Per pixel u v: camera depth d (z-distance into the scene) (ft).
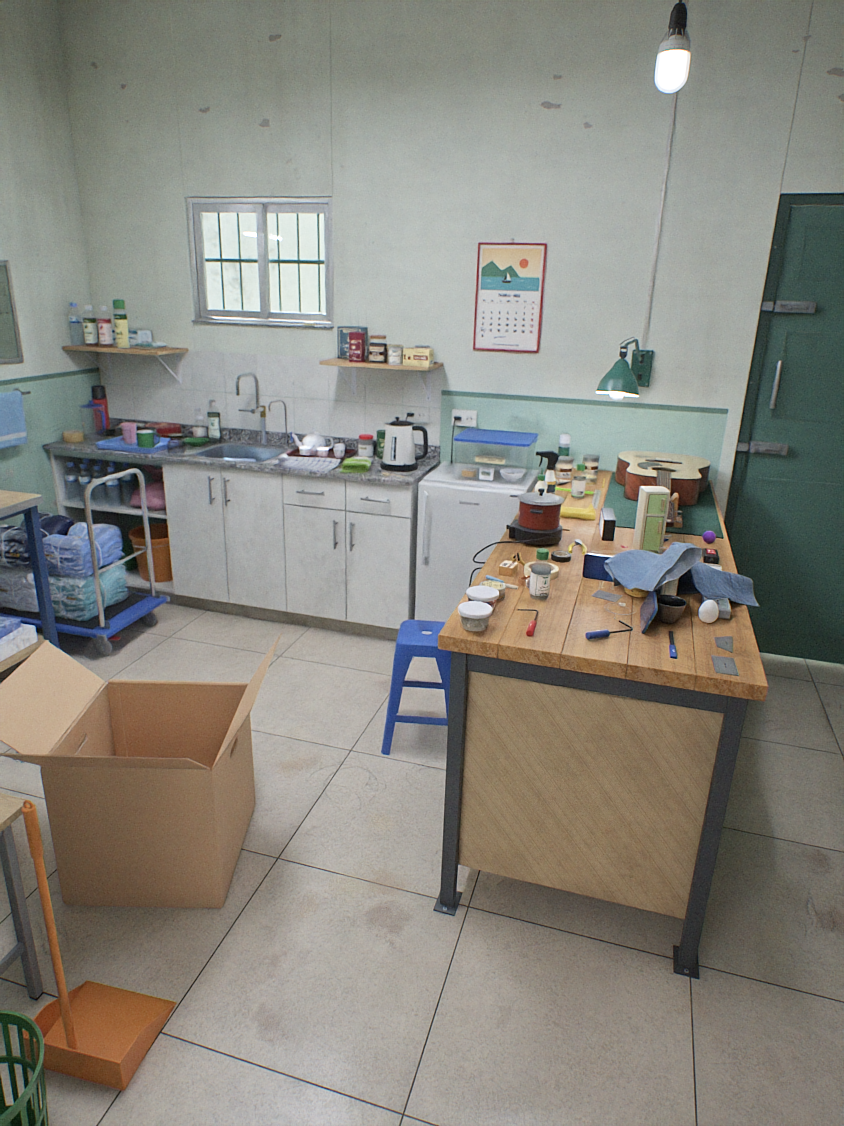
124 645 11.819
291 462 11.829
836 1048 5.786
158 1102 5.276
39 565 10.252
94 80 12.113
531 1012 6.006
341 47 10.880
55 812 6.543
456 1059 5.625
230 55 11.372
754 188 9.952
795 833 8.089
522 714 6.264
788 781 8.952
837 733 9.965
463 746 6.464
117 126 12.246
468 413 11.961
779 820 8.282
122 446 12.324
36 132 11.833
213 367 13.119
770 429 10.979
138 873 6.771
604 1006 6.074
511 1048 5.718
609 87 10.068
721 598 6.669
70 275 12.881
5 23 11.060
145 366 13.511
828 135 9.540
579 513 9.153
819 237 10.051
